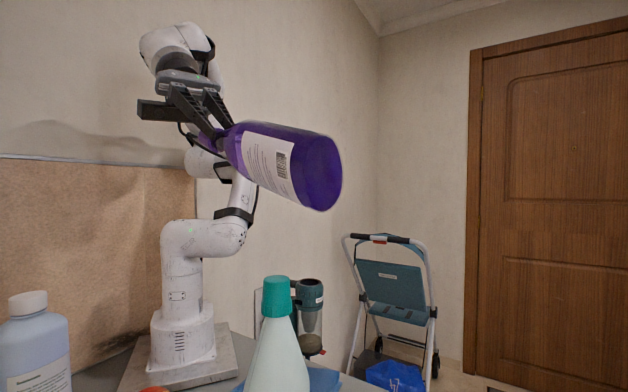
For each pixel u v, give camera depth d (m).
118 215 0.621
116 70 0.624
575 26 1.589
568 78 1.613
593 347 1.593
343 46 1.632
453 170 1.936
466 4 1.844
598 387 1.586
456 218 1.936
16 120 0.491
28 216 0.497
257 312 1.024
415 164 2.066
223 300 0.901
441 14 1.931
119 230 0.623
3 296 0.473
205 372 0.532
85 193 0.568
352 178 1.789
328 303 1.537
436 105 1.979
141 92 0.671
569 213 1.627
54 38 0.533
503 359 1.827
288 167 0.282
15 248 0.484
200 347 0.567
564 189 1.637
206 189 0.836
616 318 1.541
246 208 0.603
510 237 1.779
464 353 1.924
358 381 0.538
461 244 1.925
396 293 1.626
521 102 1.729
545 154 1.677
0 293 0.470
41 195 0.511
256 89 1.011
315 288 0.922
